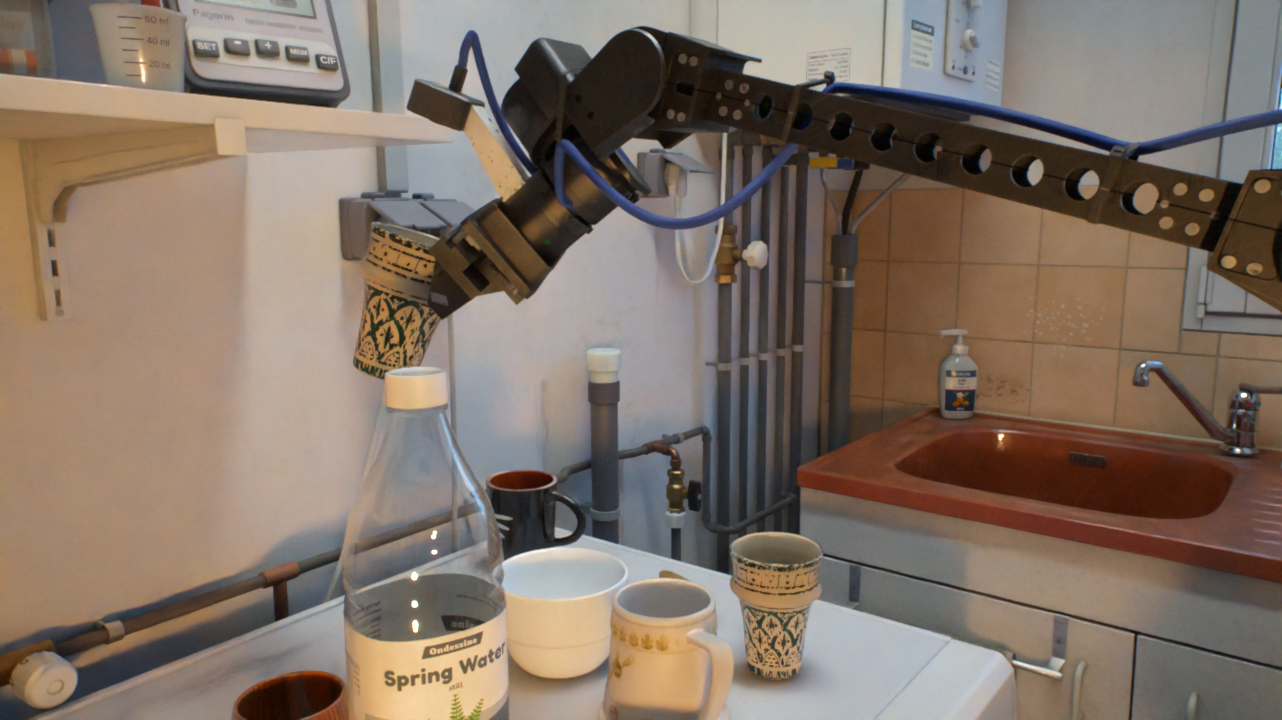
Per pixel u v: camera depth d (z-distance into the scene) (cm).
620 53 59.4
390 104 104.2
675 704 69.3
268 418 97.8
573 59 66.7
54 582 83.3
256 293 95.4
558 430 134.0
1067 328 178.1
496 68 118.2
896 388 200.4
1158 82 164.8
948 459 176.9
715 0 145.9
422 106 65.8
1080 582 127.4
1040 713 133.1
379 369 69.5
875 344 202.0
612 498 135.2
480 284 65.1
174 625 92.2
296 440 100.6
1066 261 176.7
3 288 78.1
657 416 153.2
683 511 145.7
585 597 76.7
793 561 82.9
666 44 58.6
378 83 103.2
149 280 87.0
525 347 127.0
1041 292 180.1
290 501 100.8
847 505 147.1
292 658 84.5
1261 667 116.0
